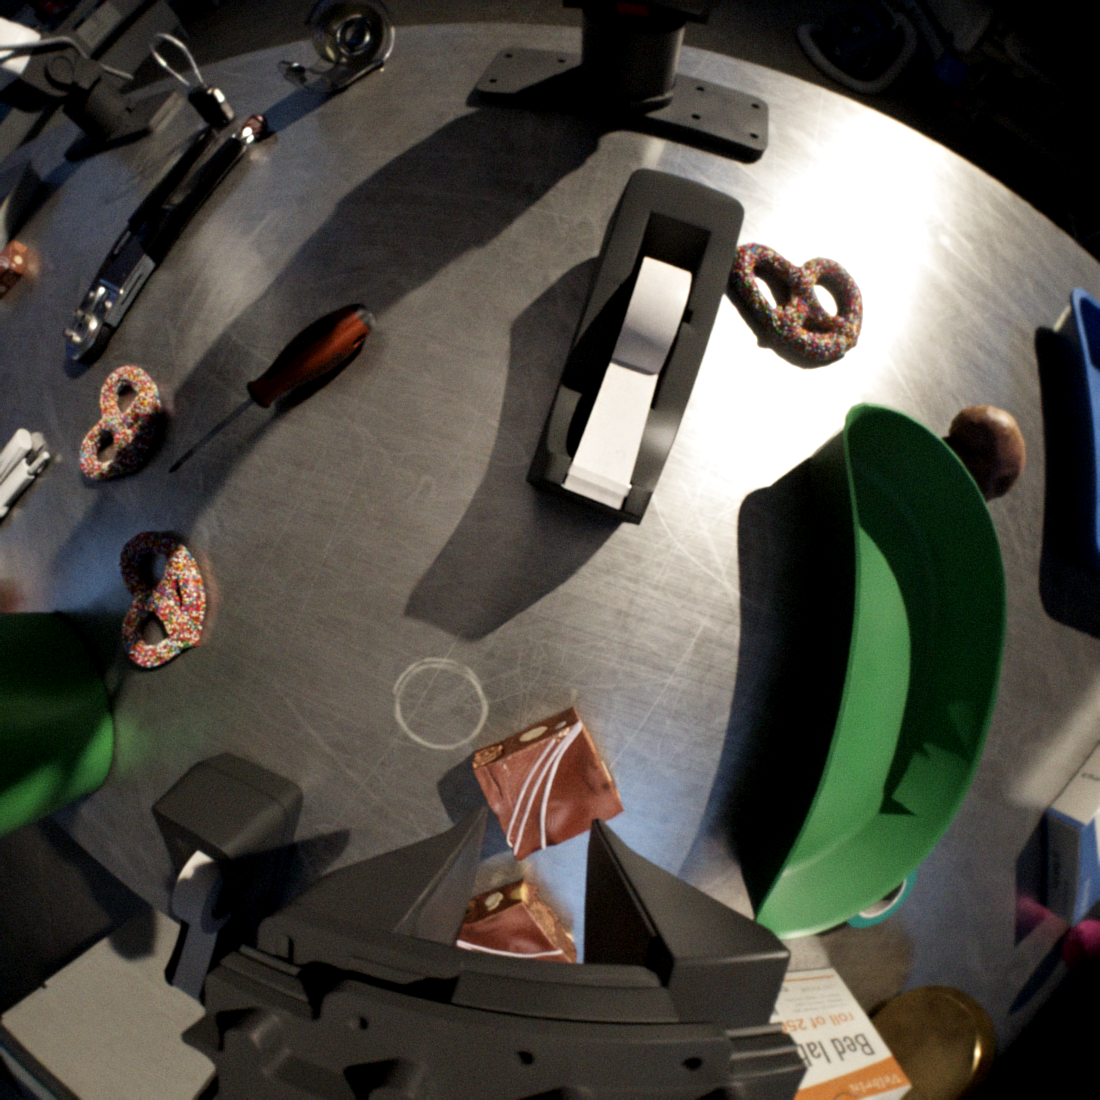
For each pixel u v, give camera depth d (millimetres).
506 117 222
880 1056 69
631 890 68
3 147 1202
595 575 197
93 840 256
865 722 158
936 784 125
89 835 257
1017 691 132
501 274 215
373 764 212
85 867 1350
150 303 269
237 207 260
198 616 231
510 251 215
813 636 172
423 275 224
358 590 220
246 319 247
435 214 226
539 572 202
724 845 172
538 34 223
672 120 189
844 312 170
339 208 240
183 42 1711
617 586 195
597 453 140
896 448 145
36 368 300
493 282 216
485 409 212
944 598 147
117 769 250
